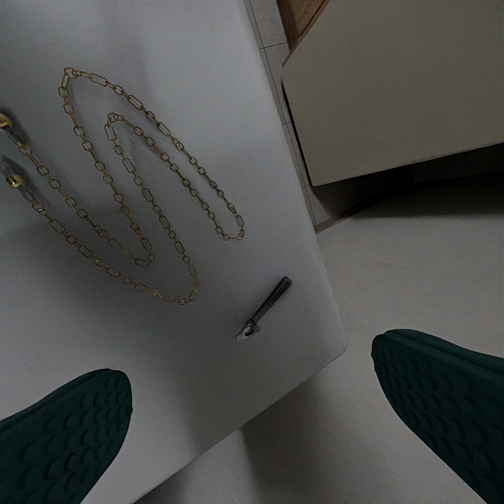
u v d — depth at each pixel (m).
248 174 0.136
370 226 0.881
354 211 1.130
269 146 0.138
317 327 0.176
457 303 0.385
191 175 0.125
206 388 0.151
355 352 0.372
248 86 0.127
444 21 0.443
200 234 0.132
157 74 0.111
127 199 0.116
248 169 0.136
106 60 0.104
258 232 0.145
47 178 0.103
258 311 0.151
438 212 0.759
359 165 0.775
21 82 0.095
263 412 0.336
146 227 0.121
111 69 0.105
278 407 0.334
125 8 0.103
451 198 0.829
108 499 0.140
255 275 0.149
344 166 0.837
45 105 0.099
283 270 0.156
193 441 0.155
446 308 0.384
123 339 0.127
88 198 0.110
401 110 0.582
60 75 0.099
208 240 0.134
